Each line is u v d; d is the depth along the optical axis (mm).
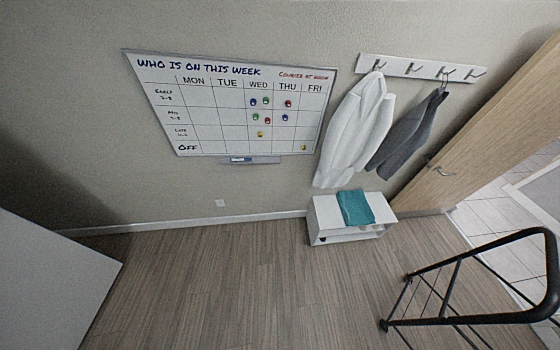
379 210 1598
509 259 1827
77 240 1475
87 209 1277
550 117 1100
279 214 1771
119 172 1072
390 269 1612
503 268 1749
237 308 1285
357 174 1491
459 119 1197
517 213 2314
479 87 1027
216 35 662
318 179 1304
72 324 1008
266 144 1071
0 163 906
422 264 1680
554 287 562
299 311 1316
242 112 892
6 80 663
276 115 935
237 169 1216
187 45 671
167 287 1323
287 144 1098
